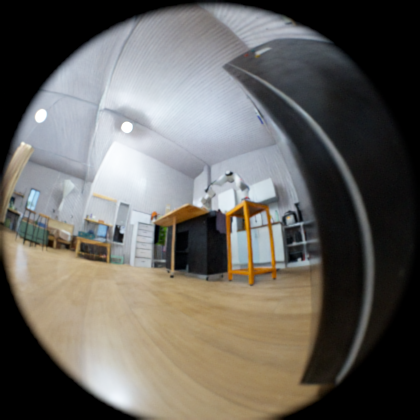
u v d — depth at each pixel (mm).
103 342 142
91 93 1187
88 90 1047
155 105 2190
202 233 1647
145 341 222
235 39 579
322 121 109
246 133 2942
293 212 2178
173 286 1061
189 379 108
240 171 3807
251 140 3165
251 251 1126
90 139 2457
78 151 2526
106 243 2197
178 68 1256
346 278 69
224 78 1464
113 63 666
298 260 1863
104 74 861
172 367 140
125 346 168
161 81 1522
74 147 2307
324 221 106
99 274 939
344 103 68
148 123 2817
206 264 1457
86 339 113
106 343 144
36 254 457
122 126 2646
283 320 326
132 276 1279
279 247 2068
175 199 4543
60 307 155
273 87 189
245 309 514
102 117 2082
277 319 348
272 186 2610
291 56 133
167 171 4524
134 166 3495
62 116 1140
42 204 1913
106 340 156
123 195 3078
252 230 2557
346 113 71
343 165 91
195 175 5354
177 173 4890
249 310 495
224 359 179
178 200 4627
